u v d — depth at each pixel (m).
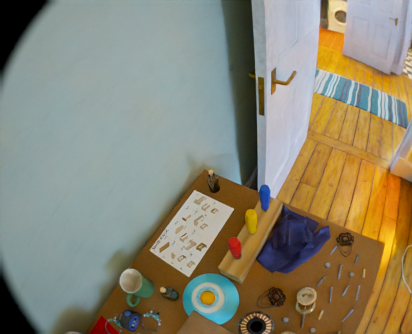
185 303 0.607
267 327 0.452
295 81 1.117
